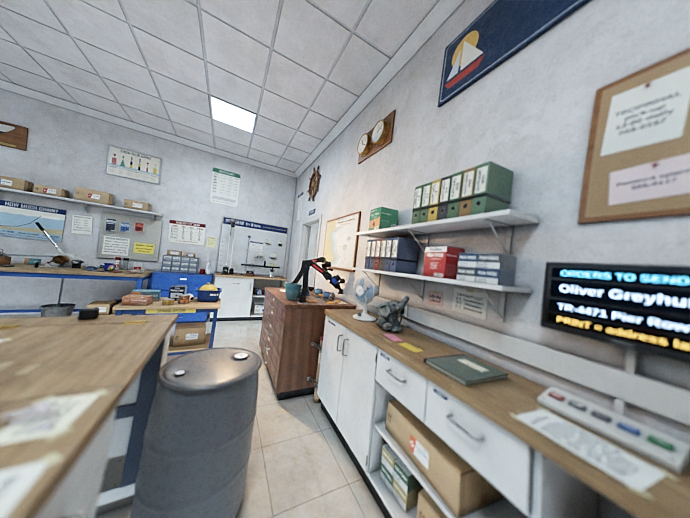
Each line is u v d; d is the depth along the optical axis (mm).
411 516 1208
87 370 763
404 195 2007
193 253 4395
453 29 1755
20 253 3634
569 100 1106
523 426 740
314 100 2929
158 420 1039
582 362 951
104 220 3979
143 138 4189
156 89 3142
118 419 1228
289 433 1797
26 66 3117
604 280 863
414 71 2084
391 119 2277
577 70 1098
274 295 2597
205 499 1053
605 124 984
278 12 1993
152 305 2517
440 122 1749
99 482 655
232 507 1168
